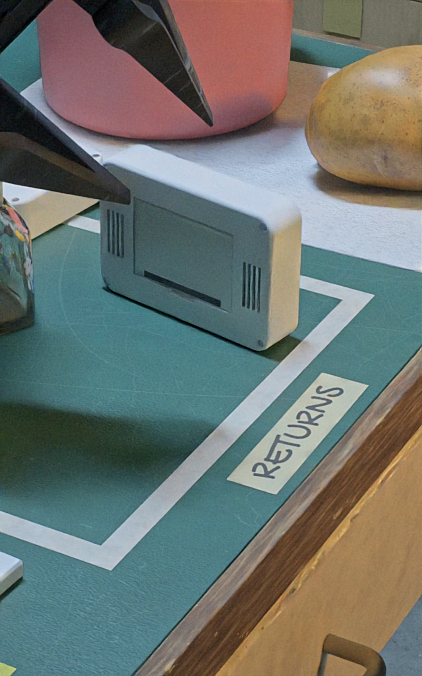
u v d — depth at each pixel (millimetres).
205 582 810
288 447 894
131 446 894
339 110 1079
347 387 938
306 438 900
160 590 805
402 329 985
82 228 1071
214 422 911
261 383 940
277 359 959
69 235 1065
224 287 960
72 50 1145
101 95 1148
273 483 870
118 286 1006
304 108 1203
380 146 1076
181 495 861
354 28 2278
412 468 1073
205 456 887
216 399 928
